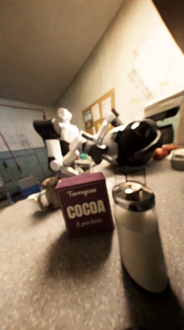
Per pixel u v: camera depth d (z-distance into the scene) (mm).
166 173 419
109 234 210
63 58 1671
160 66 1167
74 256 189
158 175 414
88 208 199
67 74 1981
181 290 142
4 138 2501
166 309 132
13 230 288
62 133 748
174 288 144
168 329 123
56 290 160
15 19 1224
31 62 1662
